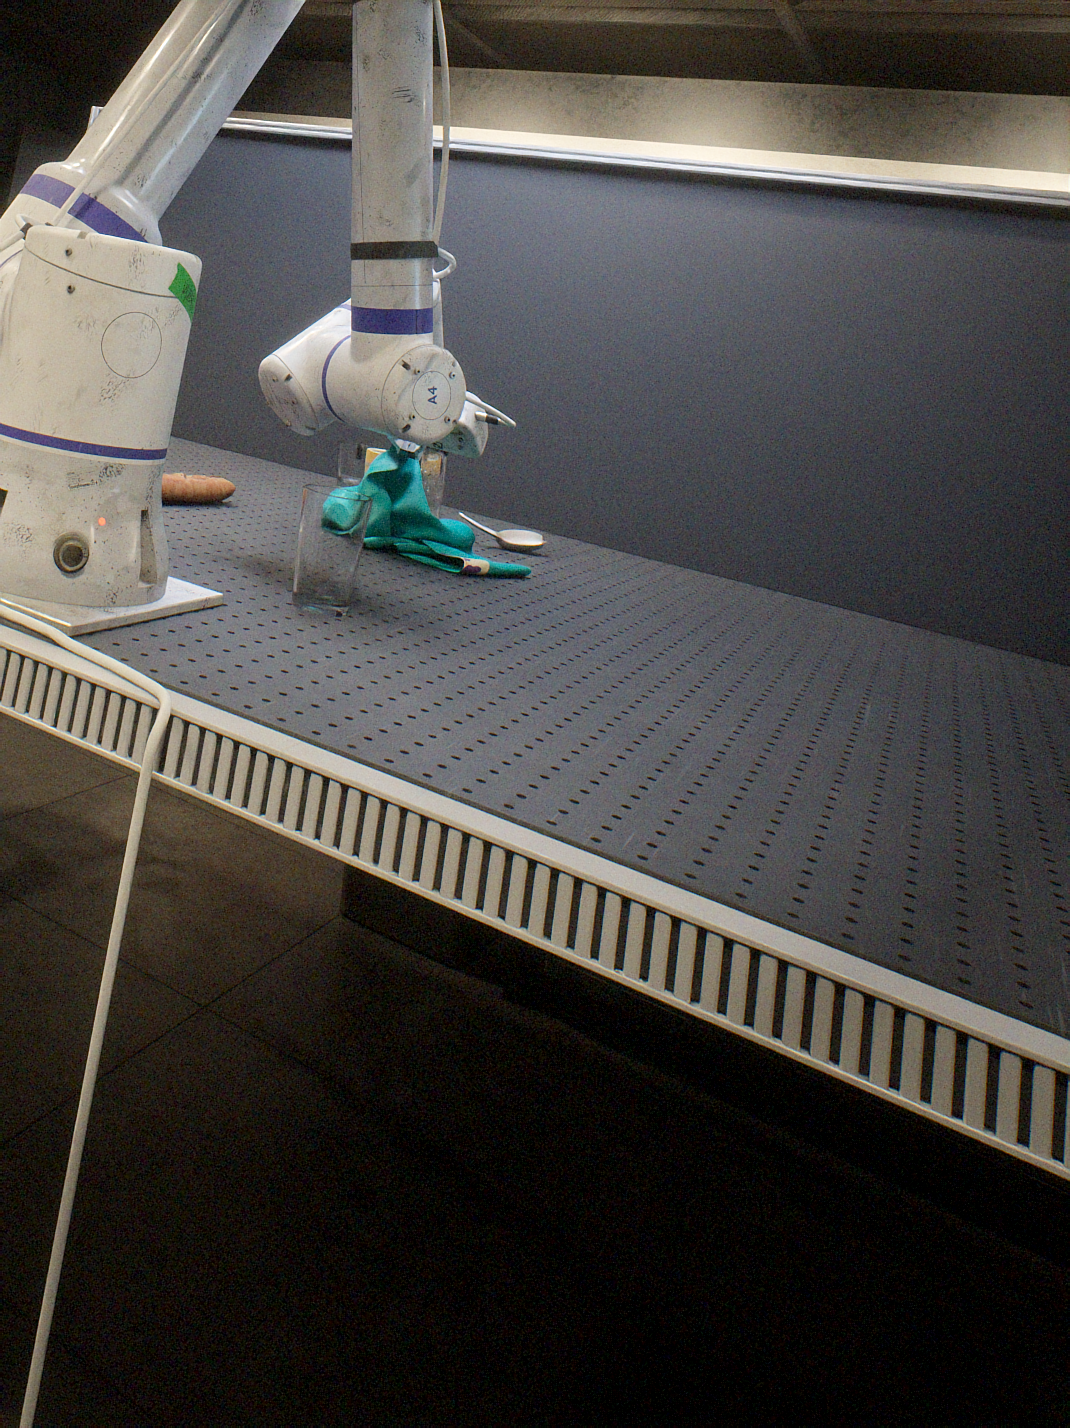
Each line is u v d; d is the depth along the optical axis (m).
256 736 0.749
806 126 5.400
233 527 1.457
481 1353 1.268
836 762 0.926
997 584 1.656
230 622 1.003
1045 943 0.650
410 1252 1.390
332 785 0.712
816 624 1.551
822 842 0.742
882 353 1.791
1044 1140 0.526
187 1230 1.360
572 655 1.117
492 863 0.660
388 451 1.588
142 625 0.943
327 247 2.277
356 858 0.696
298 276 2.292
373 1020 1.850
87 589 0.933
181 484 1.544
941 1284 1.505
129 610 0.942
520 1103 1.711
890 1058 0.559
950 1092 0.545
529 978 2.035
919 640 1.579
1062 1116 0.528
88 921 1.982
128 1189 1.405
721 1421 1.240
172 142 1.253
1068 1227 1.628
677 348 1.931
